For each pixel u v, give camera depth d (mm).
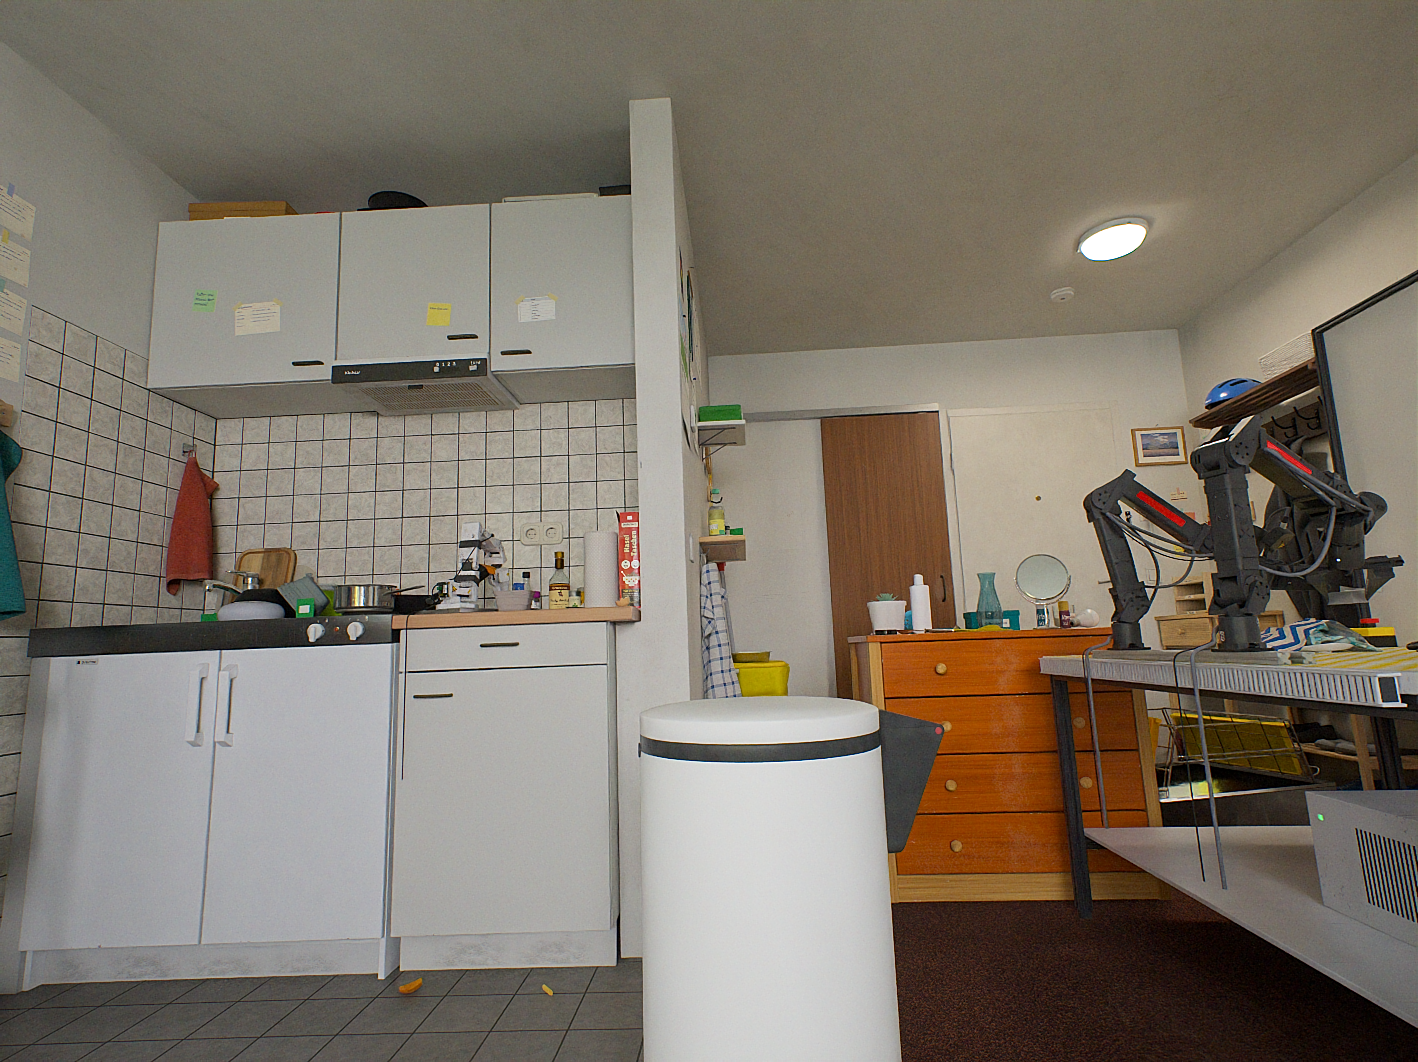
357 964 1881
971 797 2266
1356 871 1411
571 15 1966
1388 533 2090
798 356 4239
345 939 1836
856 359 4218
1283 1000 1591
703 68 2157
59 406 2110
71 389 2149
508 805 1871
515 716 1903
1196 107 2406
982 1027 1509
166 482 2477
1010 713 2296
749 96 2272
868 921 918
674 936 917
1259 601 1357
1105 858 2220
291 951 1895
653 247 2195
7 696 1932
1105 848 2087
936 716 2306
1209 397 3450
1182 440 4033
